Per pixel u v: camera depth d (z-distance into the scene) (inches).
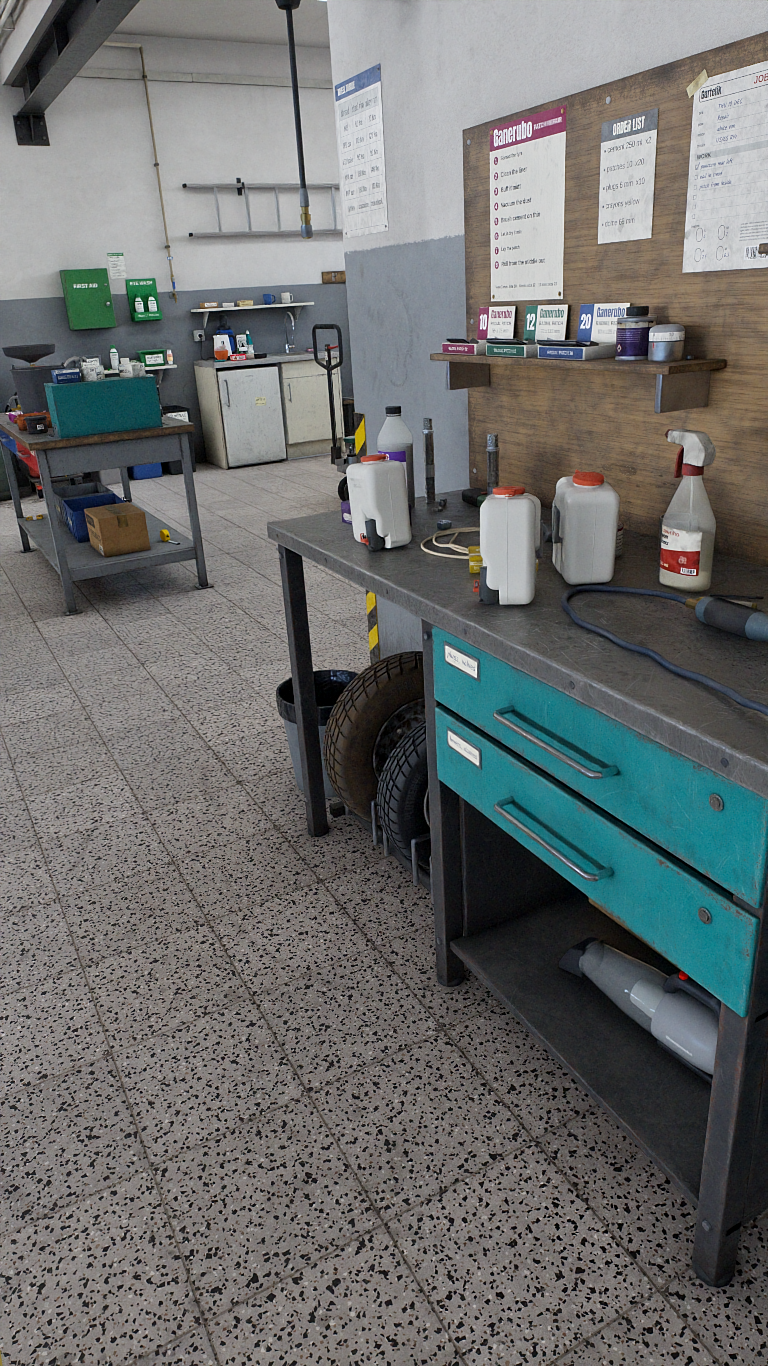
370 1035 71.79
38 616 176.08
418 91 89.80
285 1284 54.01
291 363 318.13
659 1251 54.61
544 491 85.09
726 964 44.50
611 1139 61.90
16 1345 51.65
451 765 65.38
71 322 296.04
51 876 94.50
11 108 273.99
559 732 52.45
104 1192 60.30
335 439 244.27
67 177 286.72
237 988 77.54
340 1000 75.55
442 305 94.81
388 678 89.31
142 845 99.00
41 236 288.48
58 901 90.42
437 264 93.87
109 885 92.45
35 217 286.03
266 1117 65.13
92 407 165.63
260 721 126.55
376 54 94.72
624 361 66.39
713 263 62.54
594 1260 54.32
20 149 278.39
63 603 183.06
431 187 91.64
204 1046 71.69
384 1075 68.04
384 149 97.58
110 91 284.86
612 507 59.98
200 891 90.65
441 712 64.88
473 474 94.97
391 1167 60.85
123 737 124.23
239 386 310.17
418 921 84.47
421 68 88.50
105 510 185.67
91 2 194.62
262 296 327.69
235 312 324.93
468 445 96.64
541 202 76.26
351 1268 54.68
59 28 215.27
